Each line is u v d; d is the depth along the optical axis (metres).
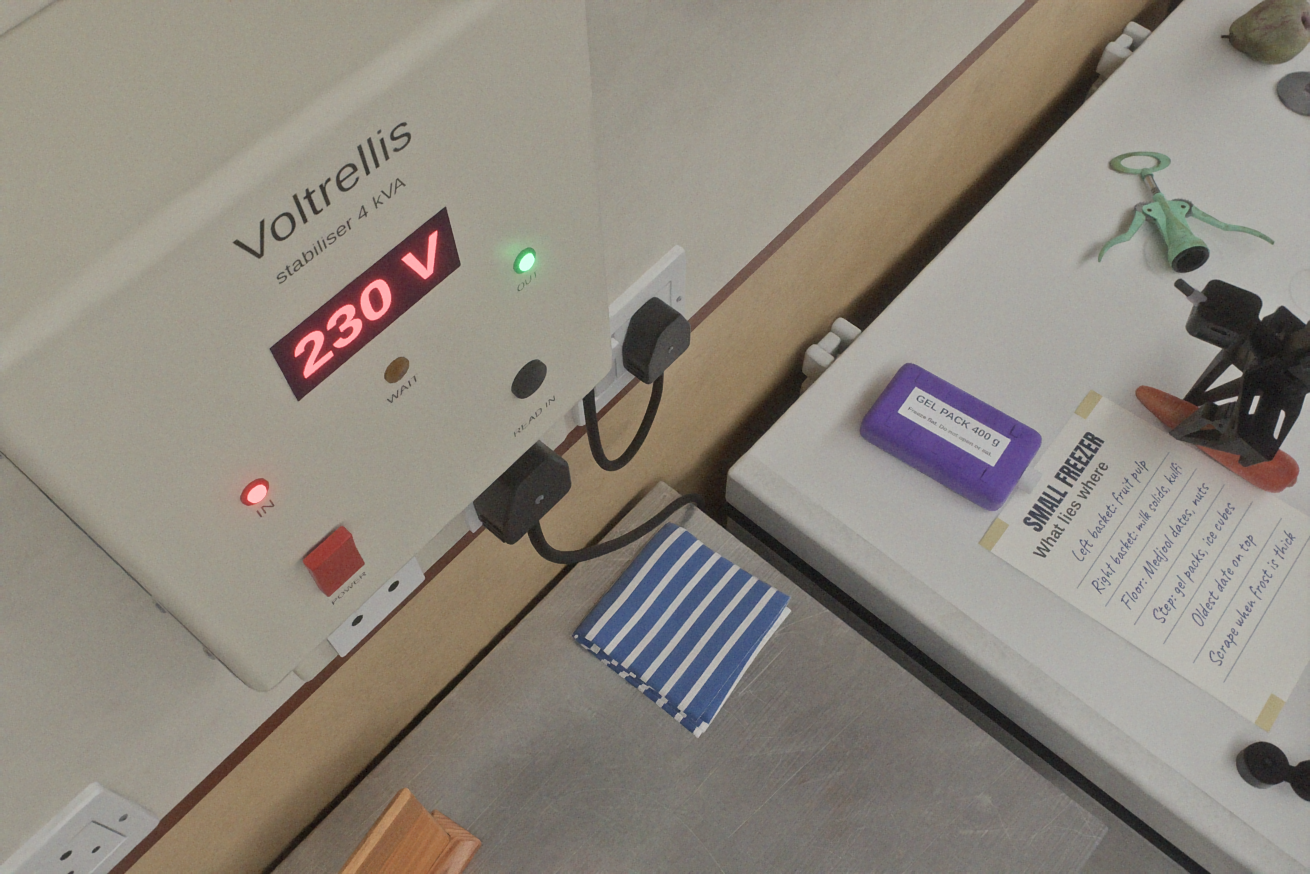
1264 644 1.016
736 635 1.010
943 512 1.082
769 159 0.878
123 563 0.401
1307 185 1.259
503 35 0.381
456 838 0.921
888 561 1.059
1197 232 1.232
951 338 1.174
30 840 0.658
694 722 0.979
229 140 0.336
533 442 0.588
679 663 1.000
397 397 0.463
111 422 0.349
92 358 0.328
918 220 1.281
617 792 0.956
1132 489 1.089
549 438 0.662
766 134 0.848
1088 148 1.290
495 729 0.983
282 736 0.829
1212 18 1.382
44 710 0.597
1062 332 1.175
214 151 0.334
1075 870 0.922
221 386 0.378
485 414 0.530
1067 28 1.278
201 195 0.328
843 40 0.853
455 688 1.001
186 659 0.671
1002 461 1.068
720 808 0.949
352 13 0.360
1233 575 1.046
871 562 1.058
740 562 1.051
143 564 0.404
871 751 0.969
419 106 0.370
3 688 0.561
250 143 0.336
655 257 0.829
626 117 0.686
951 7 0.978
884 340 1.174
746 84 0.777
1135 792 0.976
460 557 0.880
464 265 0.444
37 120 0.341
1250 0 1.396
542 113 0.424
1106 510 1.079
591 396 0.758
